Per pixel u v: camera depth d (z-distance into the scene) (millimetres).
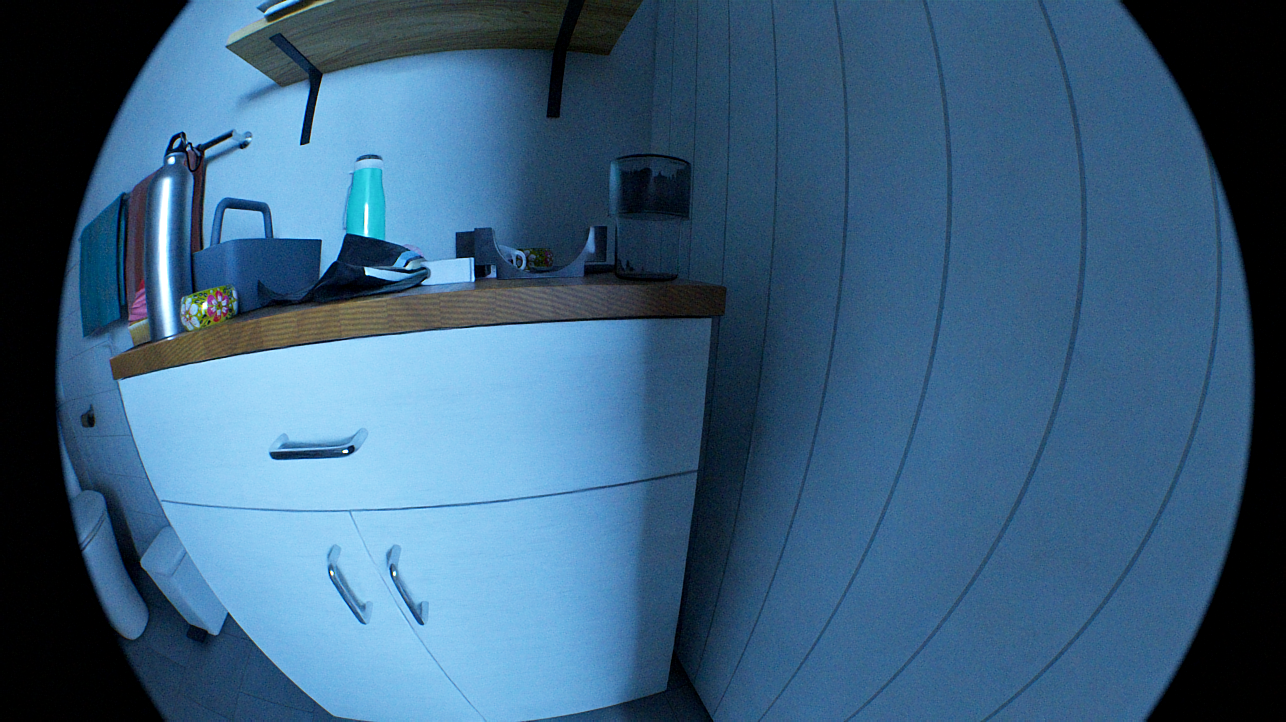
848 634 275
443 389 274
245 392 192
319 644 279
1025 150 111
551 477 336
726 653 511
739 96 367
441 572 323
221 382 175
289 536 239
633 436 355
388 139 462
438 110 481
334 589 275
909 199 206
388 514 283
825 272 302
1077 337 107
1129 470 71
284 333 195
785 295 358
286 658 257
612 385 330
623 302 301
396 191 506
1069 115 71
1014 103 103
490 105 516
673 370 348
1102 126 52
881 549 253
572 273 372
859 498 280
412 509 292
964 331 184
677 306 320
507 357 288
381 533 285
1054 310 120
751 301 414
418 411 271
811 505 339
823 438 323
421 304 241
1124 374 78
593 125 600
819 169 283
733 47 351
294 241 336
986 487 168
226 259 199
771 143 336
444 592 331
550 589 382
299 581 253
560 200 631
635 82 592
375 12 243
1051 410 126
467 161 541
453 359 271
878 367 259
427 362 263
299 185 409
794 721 329
